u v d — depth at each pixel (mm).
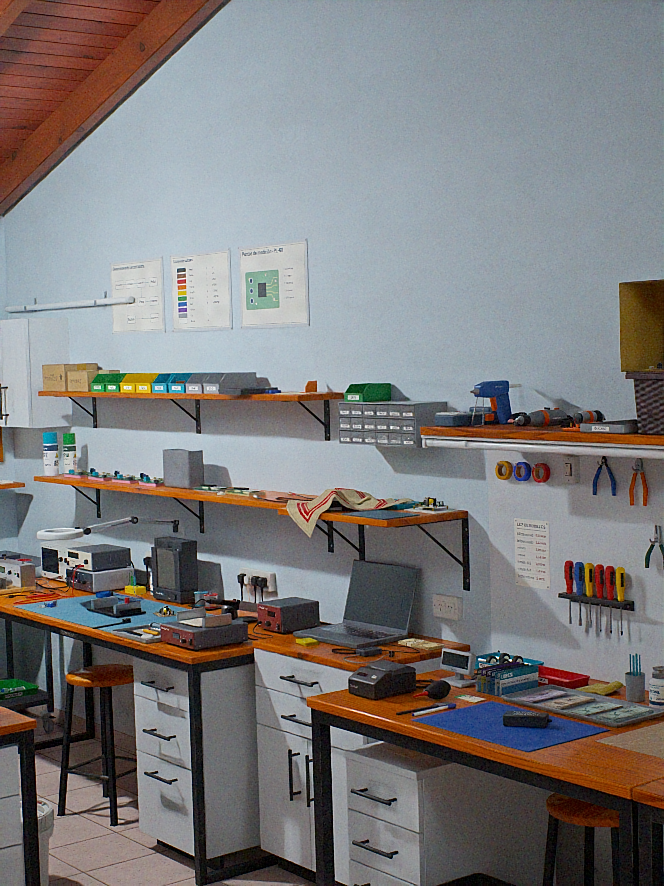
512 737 3847
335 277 5364
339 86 5278
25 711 7552
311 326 5494
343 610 5451
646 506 4274
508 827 4333
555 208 4504
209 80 5915
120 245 6539
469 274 4817
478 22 4712
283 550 5722
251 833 5222
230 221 5863
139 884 5062
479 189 4756
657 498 4240
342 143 5285
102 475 6431
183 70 6058
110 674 5805
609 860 4499
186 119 6063
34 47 6103
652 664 4293
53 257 7033
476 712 4116
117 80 6267
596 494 4421
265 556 5819
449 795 4187
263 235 5695
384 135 5103
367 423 5079
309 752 4881
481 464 4829
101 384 6330
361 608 5225
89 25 6025
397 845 4201
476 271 4791
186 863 5255
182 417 6230
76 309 6889
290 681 4866
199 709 4997
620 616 4338
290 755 4896
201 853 5021
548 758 3652
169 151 6179
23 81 6374
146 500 6503
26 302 7280
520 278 4638
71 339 6945
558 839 4663
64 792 5833
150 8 5999
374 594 5190
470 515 4885
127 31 6144
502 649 4778
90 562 6324
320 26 5341
